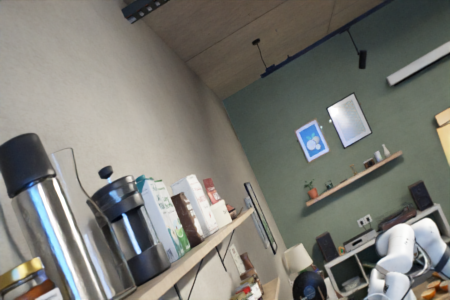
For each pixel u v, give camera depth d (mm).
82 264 786
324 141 6971
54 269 771
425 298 2711
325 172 6974
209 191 2289
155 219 1318
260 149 7099
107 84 1954
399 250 1833
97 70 1905
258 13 4540
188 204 1602
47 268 773
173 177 2350
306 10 5236
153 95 2711
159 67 3279
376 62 6917
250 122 7126
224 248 2797
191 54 4617
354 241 6556
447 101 6784
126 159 1782
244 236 3709
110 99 1907
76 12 1966
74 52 1733
